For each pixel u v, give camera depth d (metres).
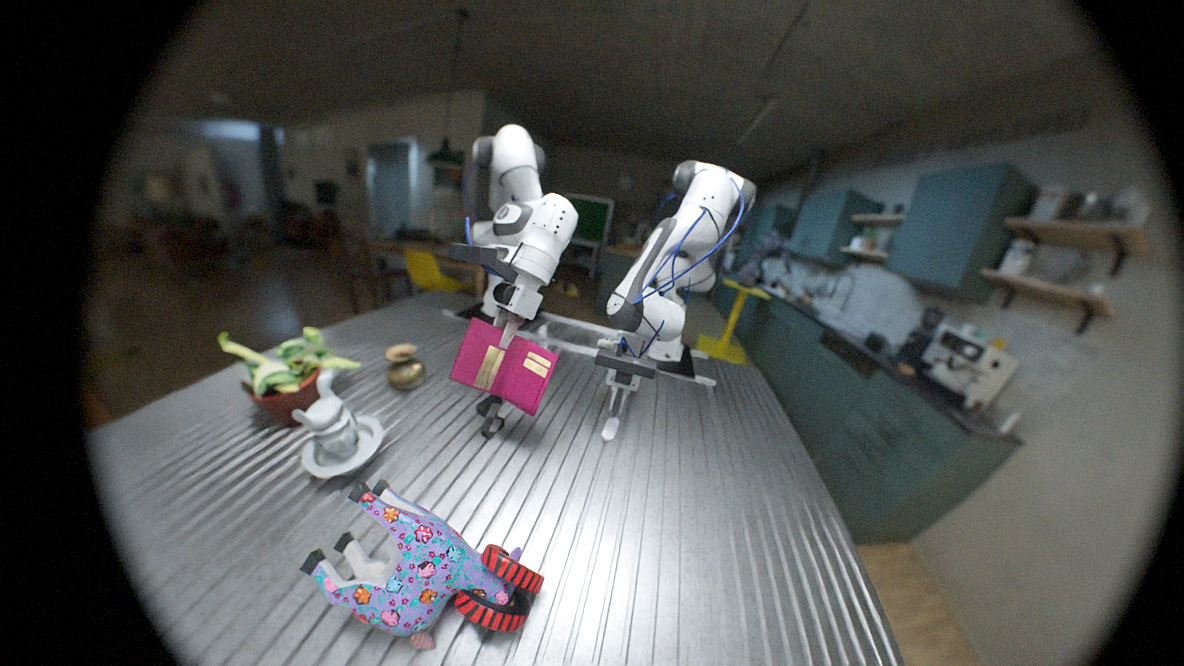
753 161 3.855
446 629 0.192
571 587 0.284
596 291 4.305
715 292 5.257
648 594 0.294
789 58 1.354
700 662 0.221
